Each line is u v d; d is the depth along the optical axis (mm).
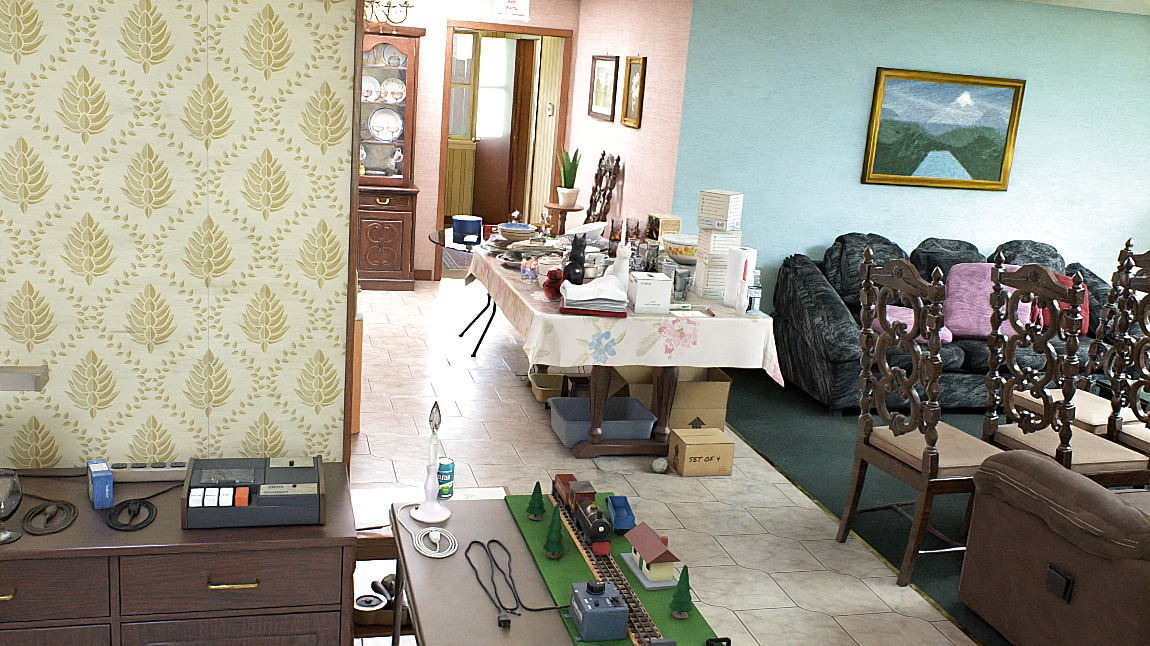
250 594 2328
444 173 8607
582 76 8475
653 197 6817
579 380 6215
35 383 2242
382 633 3131
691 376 5605
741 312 4940
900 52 6624
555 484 2795
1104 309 5123
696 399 5302
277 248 2598
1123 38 7009
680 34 6391
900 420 4076
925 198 6927
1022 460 3598
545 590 2346
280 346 2660
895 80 6649
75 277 2496
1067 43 6911
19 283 2468
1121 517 3176
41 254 2465
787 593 3927
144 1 2389
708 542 4301
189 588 2289
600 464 5048
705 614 3725
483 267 5844
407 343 6859
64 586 2219
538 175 9886
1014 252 6824
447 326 7369
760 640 3582
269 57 2485
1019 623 3553
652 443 5195
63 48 2370
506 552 2511
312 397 2713
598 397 5049
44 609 2220
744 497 4793
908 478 4057
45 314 2499
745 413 5995
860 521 4633
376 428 5281
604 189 7545
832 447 5550
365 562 3899
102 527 2295
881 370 4126
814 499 4828
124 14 2385
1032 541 3498
